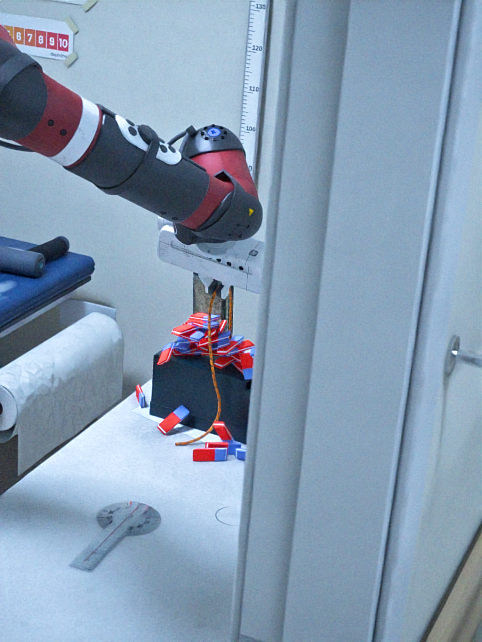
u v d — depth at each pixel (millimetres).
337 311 972
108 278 3451
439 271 946
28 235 3514
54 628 1599
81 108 1542
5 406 2841
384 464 998
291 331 1005
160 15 3140
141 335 3466
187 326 2122
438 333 988
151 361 3480
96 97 3288
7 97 1476
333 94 928
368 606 1047
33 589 1675
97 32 3226
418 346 972
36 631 1590
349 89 912
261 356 1031
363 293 958
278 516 1067
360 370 980
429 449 1060
